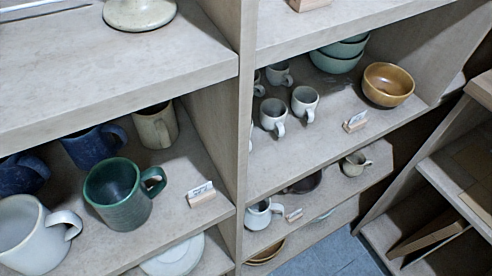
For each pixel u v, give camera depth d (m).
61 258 0.452
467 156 0.904
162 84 0.255
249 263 1.099
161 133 0.515
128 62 0.264
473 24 0.565
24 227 0.462
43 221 0.405
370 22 0.348
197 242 0.795
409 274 1.148
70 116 0.230
